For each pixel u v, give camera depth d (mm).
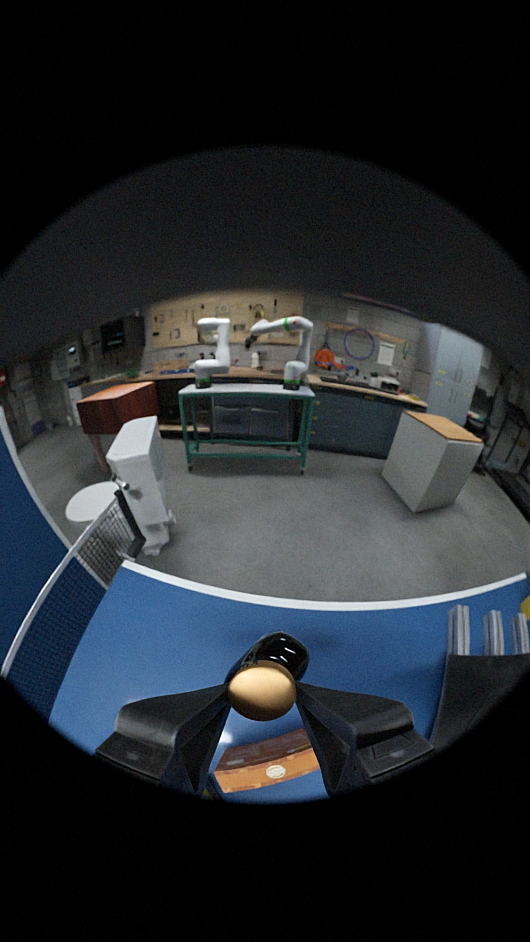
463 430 1534
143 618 323
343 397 2143
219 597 390
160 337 2461
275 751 105
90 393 2775
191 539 1406
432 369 1830
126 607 333
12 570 259
